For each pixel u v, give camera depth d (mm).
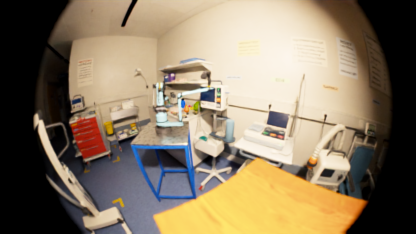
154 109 836
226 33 1259
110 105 1777
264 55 1057
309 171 568
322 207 127
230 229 169
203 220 200
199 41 1559
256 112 1268
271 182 322
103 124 1508
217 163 1727
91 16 444
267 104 1098
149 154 1812
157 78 2636
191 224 184
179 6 1159
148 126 1028
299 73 869
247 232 152
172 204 920
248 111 1330
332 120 663
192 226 177
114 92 1818
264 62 1079
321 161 435
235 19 1124
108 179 943
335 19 345
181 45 1832
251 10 960
